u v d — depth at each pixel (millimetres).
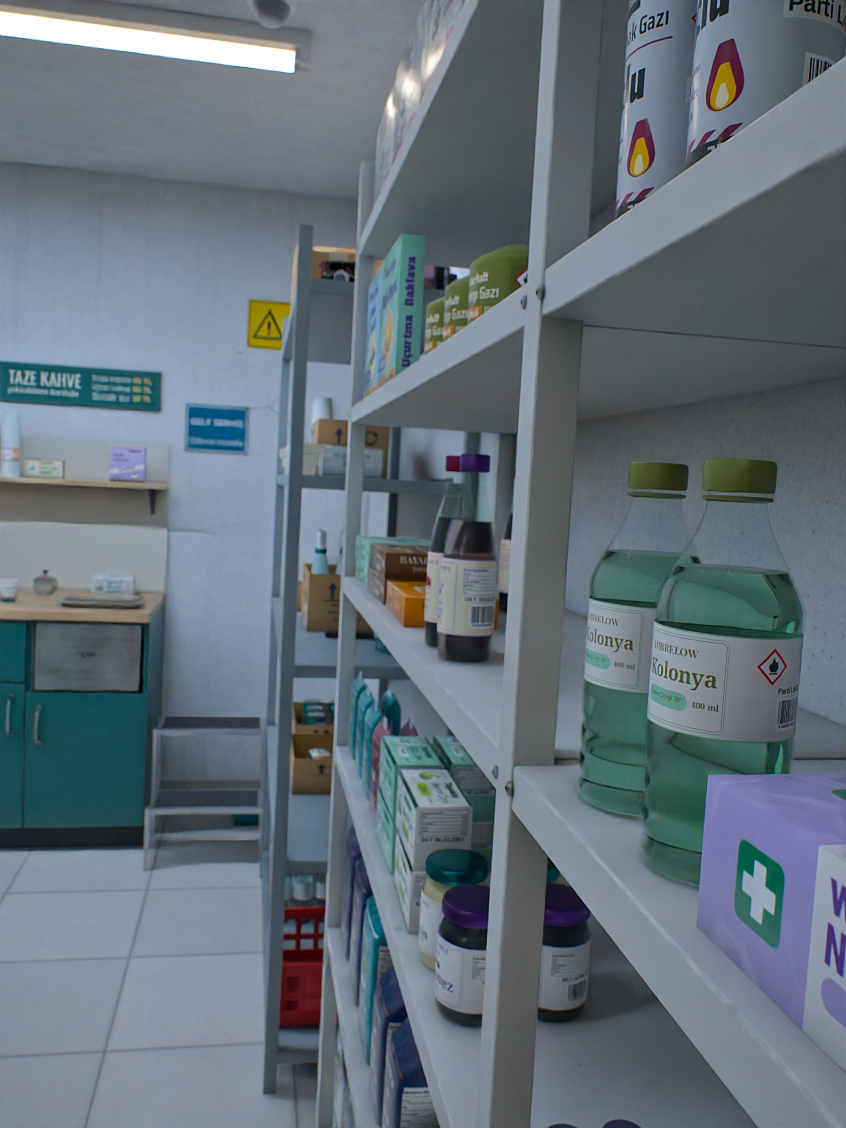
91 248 3770
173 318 3849
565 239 584
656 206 421
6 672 3292
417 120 1107
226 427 3918
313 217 3912
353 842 1706
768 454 912
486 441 2031
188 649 3979
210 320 3876
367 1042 1394
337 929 1820
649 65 498
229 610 3994
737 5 407
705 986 350
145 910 2991
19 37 2601
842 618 789
